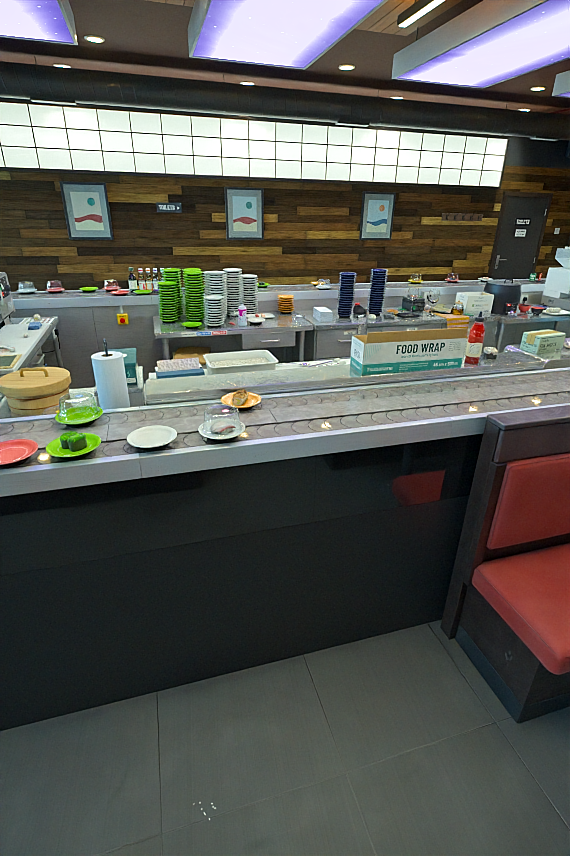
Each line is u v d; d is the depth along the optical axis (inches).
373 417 64.43
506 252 285.29
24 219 208.06
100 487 53.51
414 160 244.84
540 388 76.03
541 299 188.11
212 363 94.88
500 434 62.25
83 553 56.51
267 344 141.64
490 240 279.70
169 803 57.20
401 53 139.38
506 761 62.32
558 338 97.12
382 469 64.75
